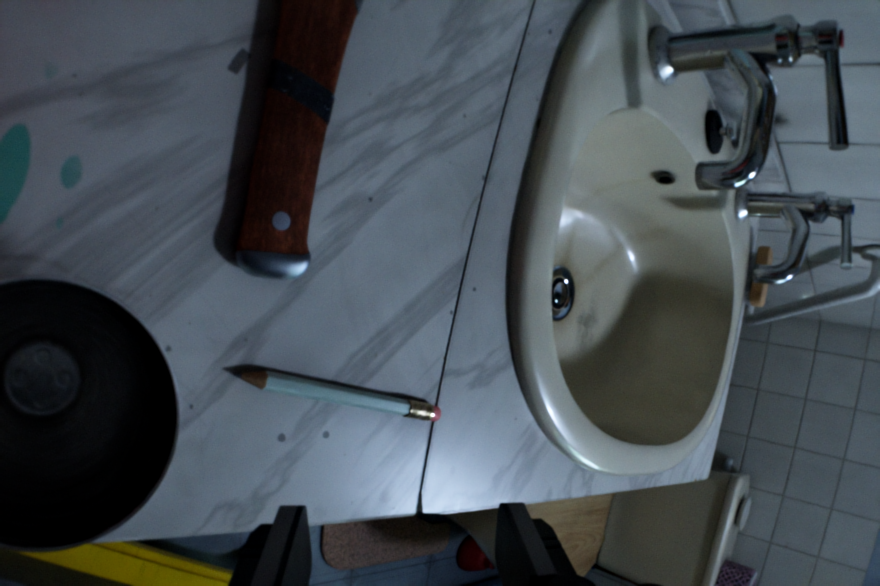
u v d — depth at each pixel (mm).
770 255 692
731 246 605
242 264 153
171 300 141
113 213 118
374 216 200
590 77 281
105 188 114
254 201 149
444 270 241
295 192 158
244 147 146
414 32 186
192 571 712
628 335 713
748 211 577
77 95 98
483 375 284
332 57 150
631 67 317
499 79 235
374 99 182
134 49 106
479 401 286
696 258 645
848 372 1302
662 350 714
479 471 300
